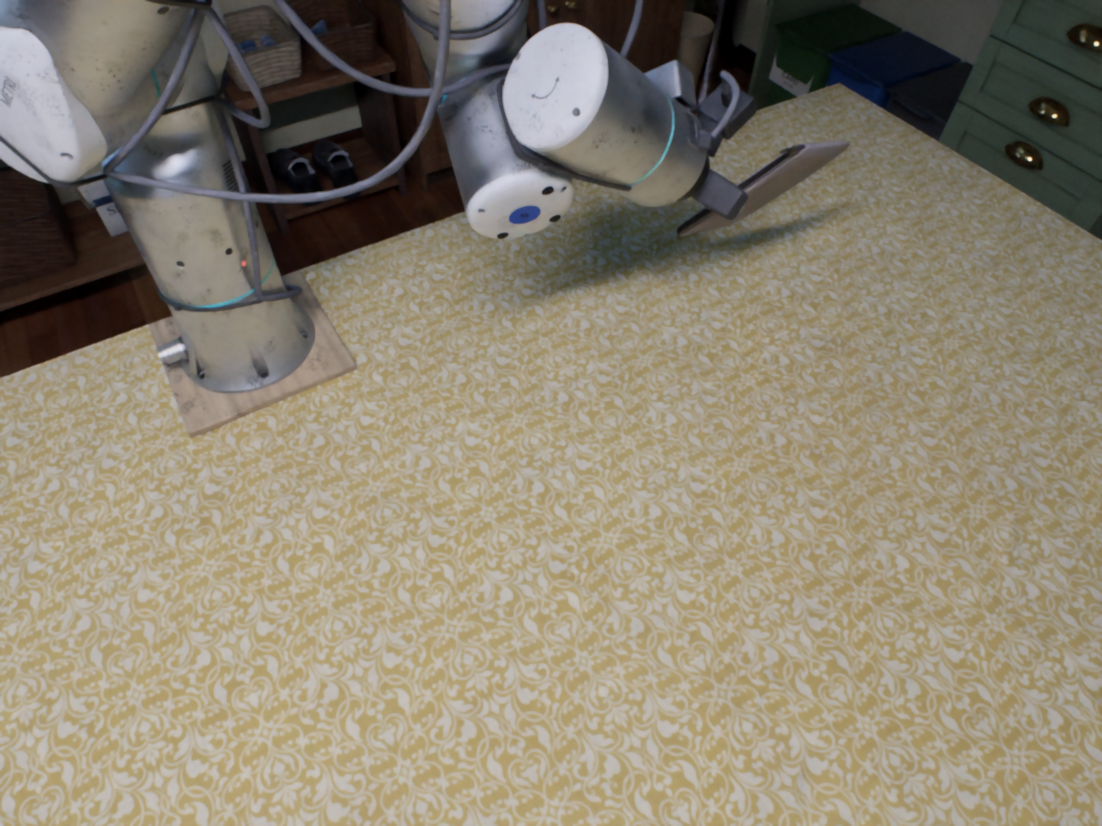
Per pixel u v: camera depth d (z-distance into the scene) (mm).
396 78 2169
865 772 593
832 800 580
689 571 708
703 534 734
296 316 857
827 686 638
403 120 2269
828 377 870
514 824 567
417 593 689
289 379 842
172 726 609
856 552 722
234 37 2015
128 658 645
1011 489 772
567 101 538
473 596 688
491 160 606
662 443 805
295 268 2134
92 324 1979
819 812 574
